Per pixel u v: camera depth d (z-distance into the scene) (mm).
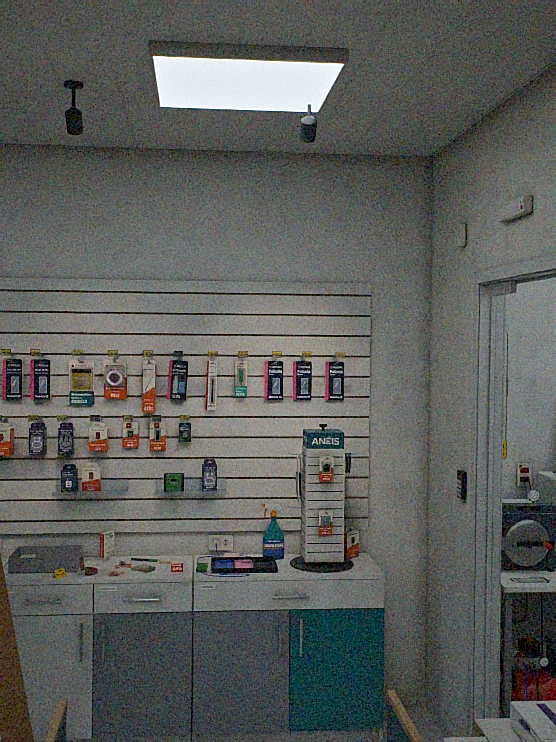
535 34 2647
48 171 4224
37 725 3903
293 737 4060
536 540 4006
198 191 4292
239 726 3986
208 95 3163
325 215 4354
